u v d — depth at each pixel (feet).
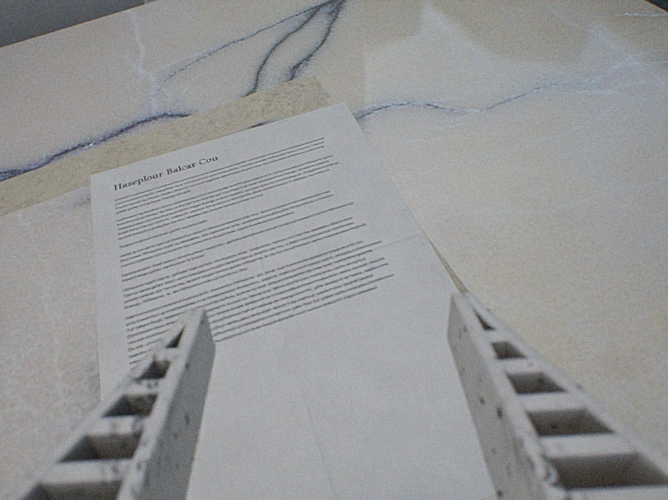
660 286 0.878
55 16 1.811
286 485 0.741
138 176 1.188
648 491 0.191
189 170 1.183
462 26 1.442
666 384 0.776
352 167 1.133
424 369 0.828
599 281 0.896
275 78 1.379
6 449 0.819
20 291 1.015
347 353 0.859
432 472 0.731
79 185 1.192
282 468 0.756
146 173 1.191
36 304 0.992
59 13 1.809
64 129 1.334
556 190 1.035
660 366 0.794
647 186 1.017
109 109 1.369
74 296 0.994
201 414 0.304
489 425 0.259
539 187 1.044
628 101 1.178
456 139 1.158
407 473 0.734
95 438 0.239
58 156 1.267
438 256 0.963
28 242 1.096
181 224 1.080
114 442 0.241
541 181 1.054
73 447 0.231
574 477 0.218
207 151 1.218
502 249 0.959
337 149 1.175
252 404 0.821
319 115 1.258
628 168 1.051
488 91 1.252
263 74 1.397
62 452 0.227
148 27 1.624
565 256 0.935
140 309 0.957
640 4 1.419
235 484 0.749
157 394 0.261
